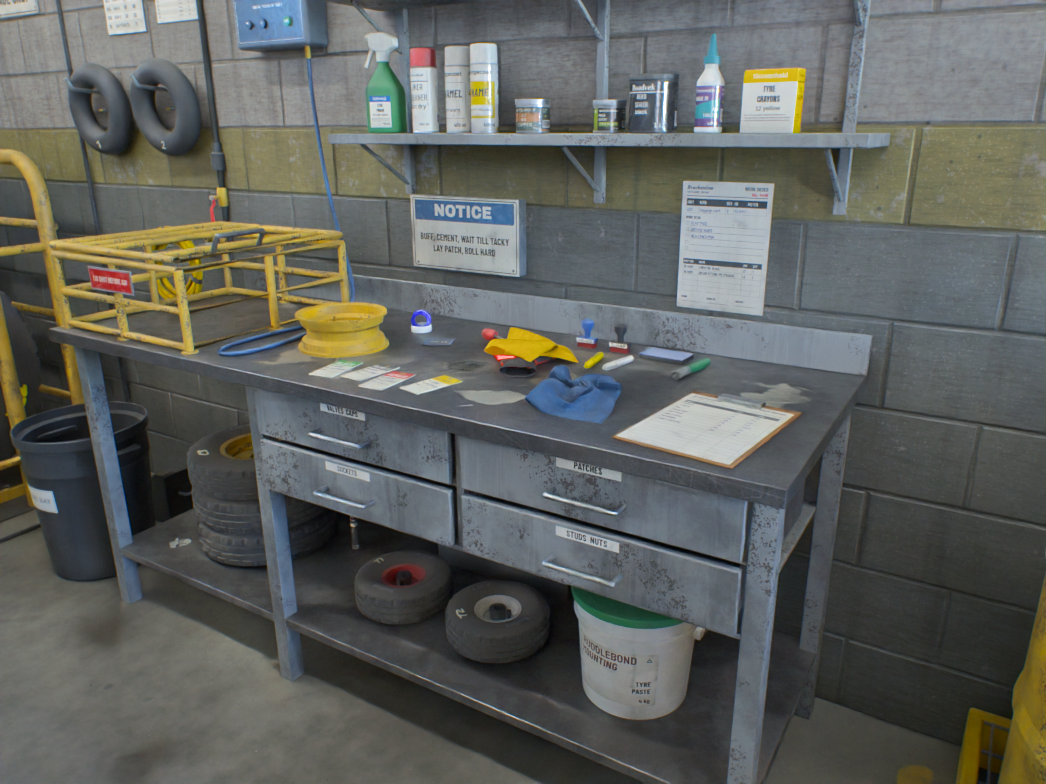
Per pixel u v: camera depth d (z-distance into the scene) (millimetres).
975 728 1739
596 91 1895
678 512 1343
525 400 1593
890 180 1641
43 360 3646
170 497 2939
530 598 1995
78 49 2899
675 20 1777
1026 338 1591
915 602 1851
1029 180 1517
